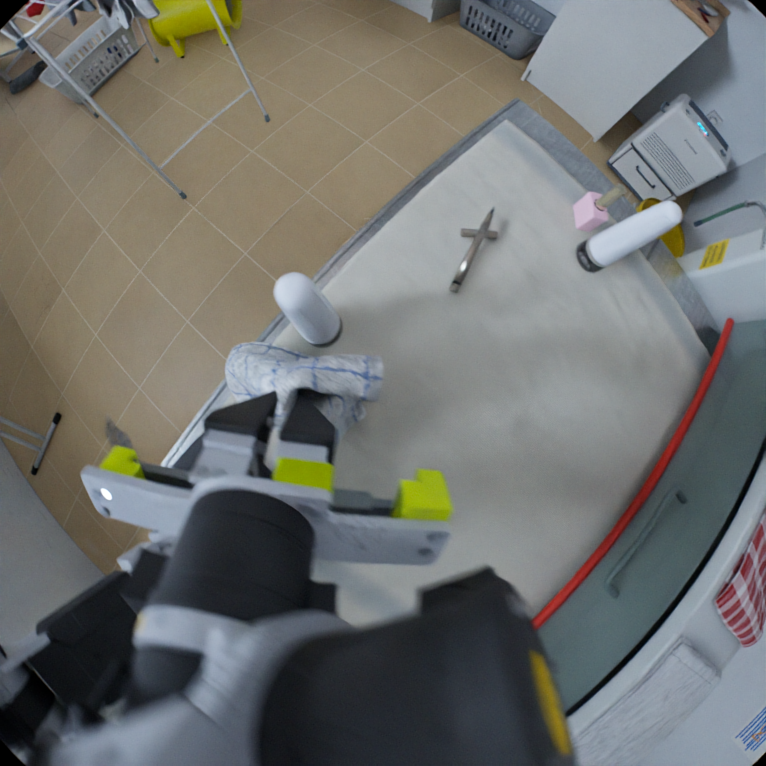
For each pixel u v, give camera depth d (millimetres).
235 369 284
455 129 1207
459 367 372
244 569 87
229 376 307
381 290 363
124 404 1115
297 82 1140
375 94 1172
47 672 82
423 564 144
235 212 1139
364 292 362
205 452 135
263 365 245
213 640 56
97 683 103
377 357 233
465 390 373
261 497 113
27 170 998
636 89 845
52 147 1013
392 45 1171
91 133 1043
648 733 201
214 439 138
